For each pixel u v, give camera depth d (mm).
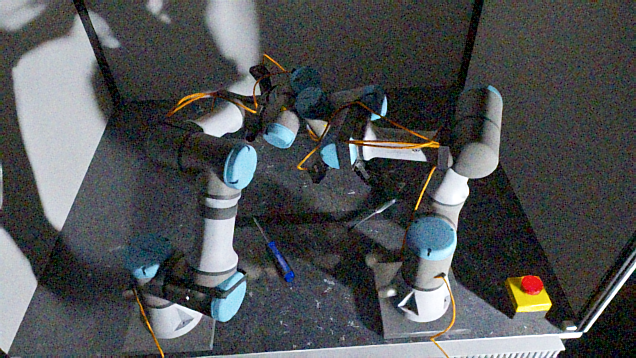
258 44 1456
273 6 1375
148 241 869
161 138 772
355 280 1060
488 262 1088
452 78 1584
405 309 964
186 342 946
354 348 950
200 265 797
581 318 931
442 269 879
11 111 1010
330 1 1374
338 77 1554
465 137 719
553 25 1011
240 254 1117
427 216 913
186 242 1146
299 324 986
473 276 1062
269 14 1391
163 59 1473
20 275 1010
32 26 1108
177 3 1353
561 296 1022
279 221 1187
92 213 1219
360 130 777
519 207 1205
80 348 959
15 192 1008
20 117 1040
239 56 1480
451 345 951
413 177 1290
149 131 1456
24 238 1030
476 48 1458
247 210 1216
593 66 881
